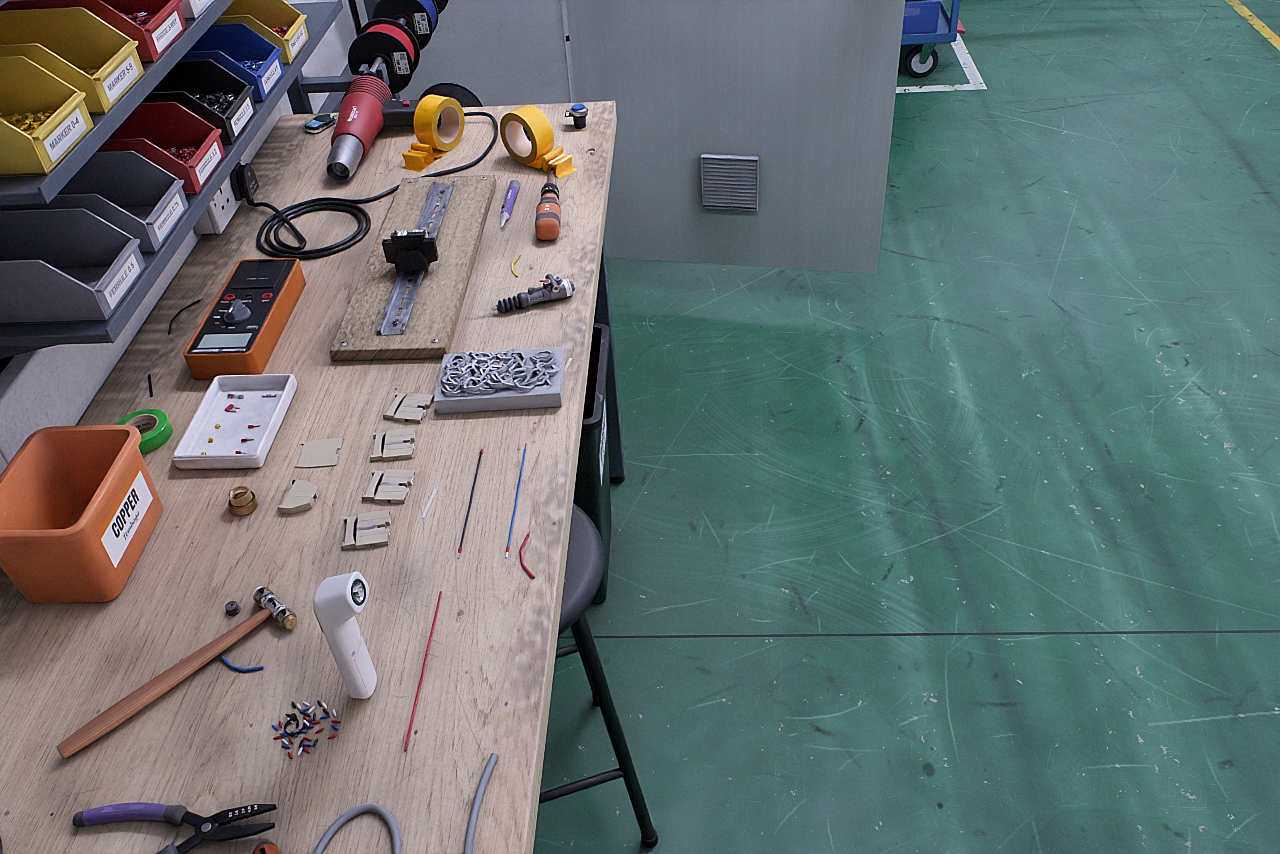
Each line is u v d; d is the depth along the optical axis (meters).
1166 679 1.976
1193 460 2.407
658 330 2.910
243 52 1.561
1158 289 2.916
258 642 1.023
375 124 1.804
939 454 2.471
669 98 2.665
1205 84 3.861
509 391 1.258
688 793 1.859
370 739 0.933
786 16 2.472
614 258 3.203
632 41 2.589
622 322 2.948
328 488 1.181
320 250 1.565
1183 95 3.805
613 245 2.985
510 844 0.851
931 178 3.458
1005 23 4.406
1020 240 3.145
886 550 2.257
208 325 1.373
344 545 1.105
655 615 2.162
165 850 0.848
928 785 1.844
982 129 3.698
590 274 1.481
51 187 0.989
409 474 1.182
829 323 2.887
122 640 1.034
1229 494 2.321
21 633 1.049
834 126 2.622
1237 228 3.124
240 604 1.060
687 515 2.370
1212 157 3.452
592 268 1.493
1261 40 4.125
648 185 2.838
